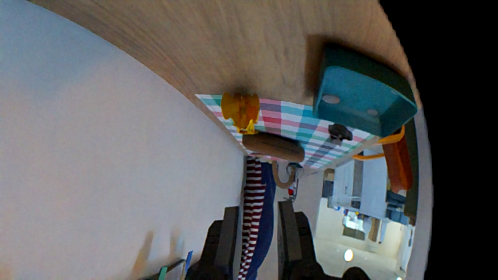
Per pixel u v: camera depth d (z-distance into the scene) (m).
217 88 0.240
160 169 0.336
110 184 0.265
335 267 3.296
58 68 0.195
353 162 1.856
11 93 0.173
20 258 0.204
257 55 0.134
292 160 0.339
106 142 0.250
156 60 0.212
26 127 0.187
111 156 0.259
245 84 0.200
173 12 0.123
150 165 0.315
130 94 0.265
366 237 4.089
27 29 0.168
